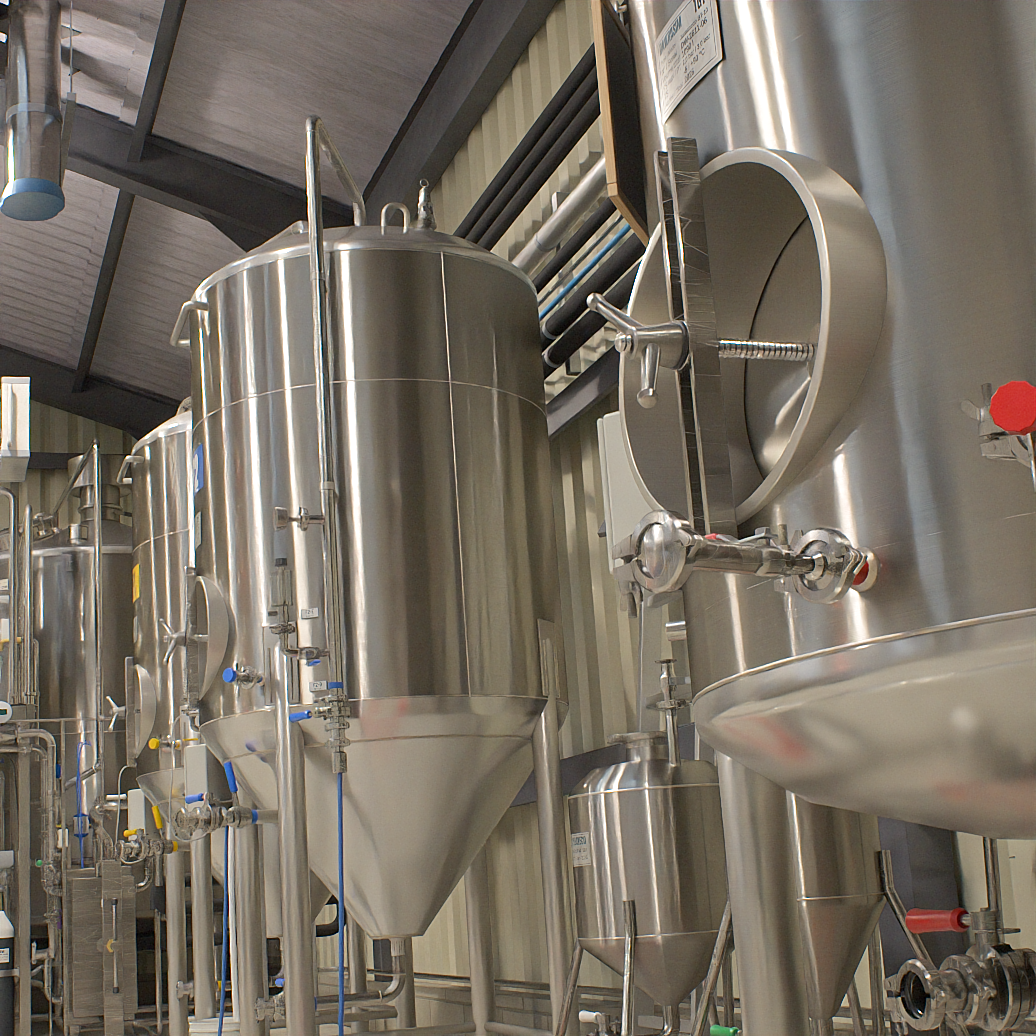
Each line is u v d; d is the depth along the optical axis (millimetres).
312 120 4610
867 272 1367
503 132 6589
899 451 1345
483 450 4621
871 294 1366
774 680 1454
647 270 1717
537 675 4594
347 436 4502
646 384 1466
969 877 3539
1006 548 1269
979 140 1331
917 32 1380
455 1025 5076
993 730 1330
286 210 8688
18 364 12007
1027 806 1467
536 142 5640
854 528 1374
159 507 6250
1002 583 1267
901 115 1380
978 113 1335
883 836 3653
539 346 5039
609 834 3470
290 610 4432
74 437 12175
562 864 4521
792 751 1531
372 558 4424
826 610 1394
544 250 5527
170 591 6141
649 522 1230
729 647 1537
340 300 4594
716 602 1567
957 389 1314
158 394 12306
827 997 2909
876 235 1381
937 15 1370
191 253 9839
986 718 1321
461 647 4429
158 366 11670
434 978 6841
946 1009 1467
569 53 5987
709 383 1533
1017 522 1267
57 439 12090
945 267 1334
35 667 8048
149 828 6587
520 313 4893
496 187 5992
